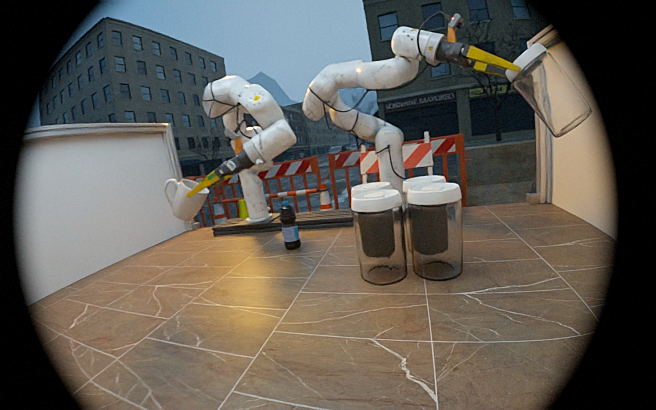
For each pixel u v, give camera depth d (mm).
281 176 3307
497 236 718
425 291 528
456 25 595
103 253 1043
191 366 418
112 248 1084
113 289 795
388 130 938
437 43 609
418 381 326
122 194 1148
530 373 290
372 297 542
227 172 664
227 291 675
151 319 585
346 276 650
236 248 1021
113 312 640
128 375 405
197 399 348
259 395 346
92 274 978
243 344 460
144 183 1264
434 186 560
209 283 741
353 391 331
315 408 314
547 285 454
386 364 366
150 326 555
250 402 336
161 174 1366
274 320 519
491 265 573
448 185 573
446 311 454
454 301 477
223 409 328
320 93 861
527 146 2909
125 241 1146
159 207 1341
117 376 403
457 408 276
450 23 593
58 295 798
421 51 642
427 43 623
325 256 796
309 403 323
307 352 417
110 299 722
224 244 1103
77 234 945
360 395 323
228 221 1376
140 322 577
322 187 2712
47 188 840
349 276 647
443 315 445
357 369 366
